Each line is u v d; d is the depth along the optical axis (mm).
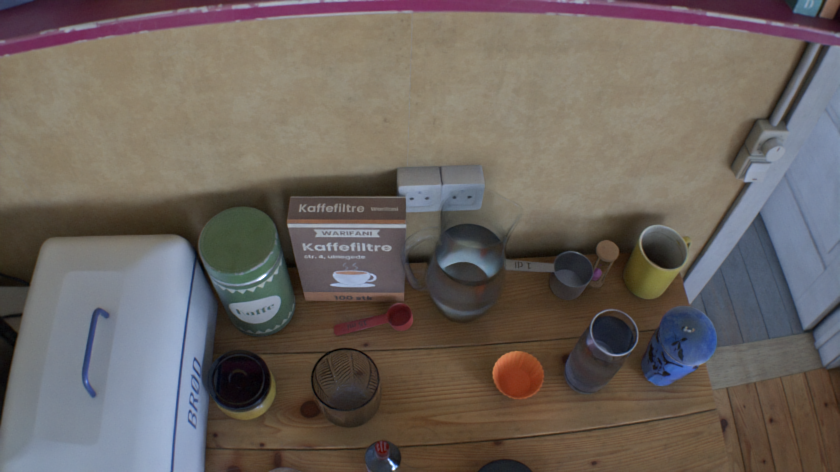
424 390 809
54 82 597
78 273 683
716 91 681
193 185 768
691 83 670
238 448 752
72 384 601
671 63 644
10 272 908
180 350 675
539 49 626
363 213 736
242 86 640
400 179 759
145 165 727
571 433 776
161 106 650
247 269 710
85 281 677
